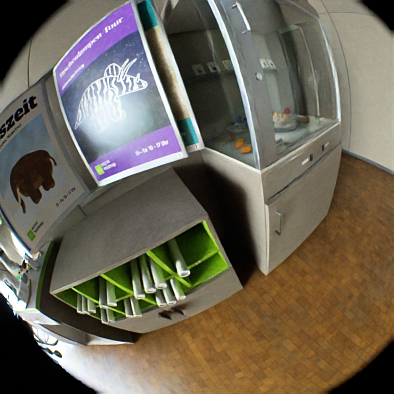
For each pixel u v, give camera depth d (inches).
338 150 28.40
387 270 17.22
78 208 25.38
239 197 28.17
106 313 18.67
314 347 14.07
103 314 17.70
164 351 22.22
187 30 19.68
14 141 6.79
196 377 14.13
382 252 23.12
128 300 21.54
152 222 19.37
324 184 29.96
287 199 22.50
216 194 42.20
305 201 26.97
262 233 26.40
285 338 20.31
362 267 24.95
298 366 10.83
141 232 18.21
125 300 21.16
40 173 14.00
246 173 21.31
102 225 22.16
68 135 19.06
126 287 17.08
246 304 32.57
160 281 17.86
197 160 36.17
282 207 22.68
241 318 29.33
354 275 24.86
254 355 18.62
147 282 17.87
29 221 11.37
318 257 36.03
